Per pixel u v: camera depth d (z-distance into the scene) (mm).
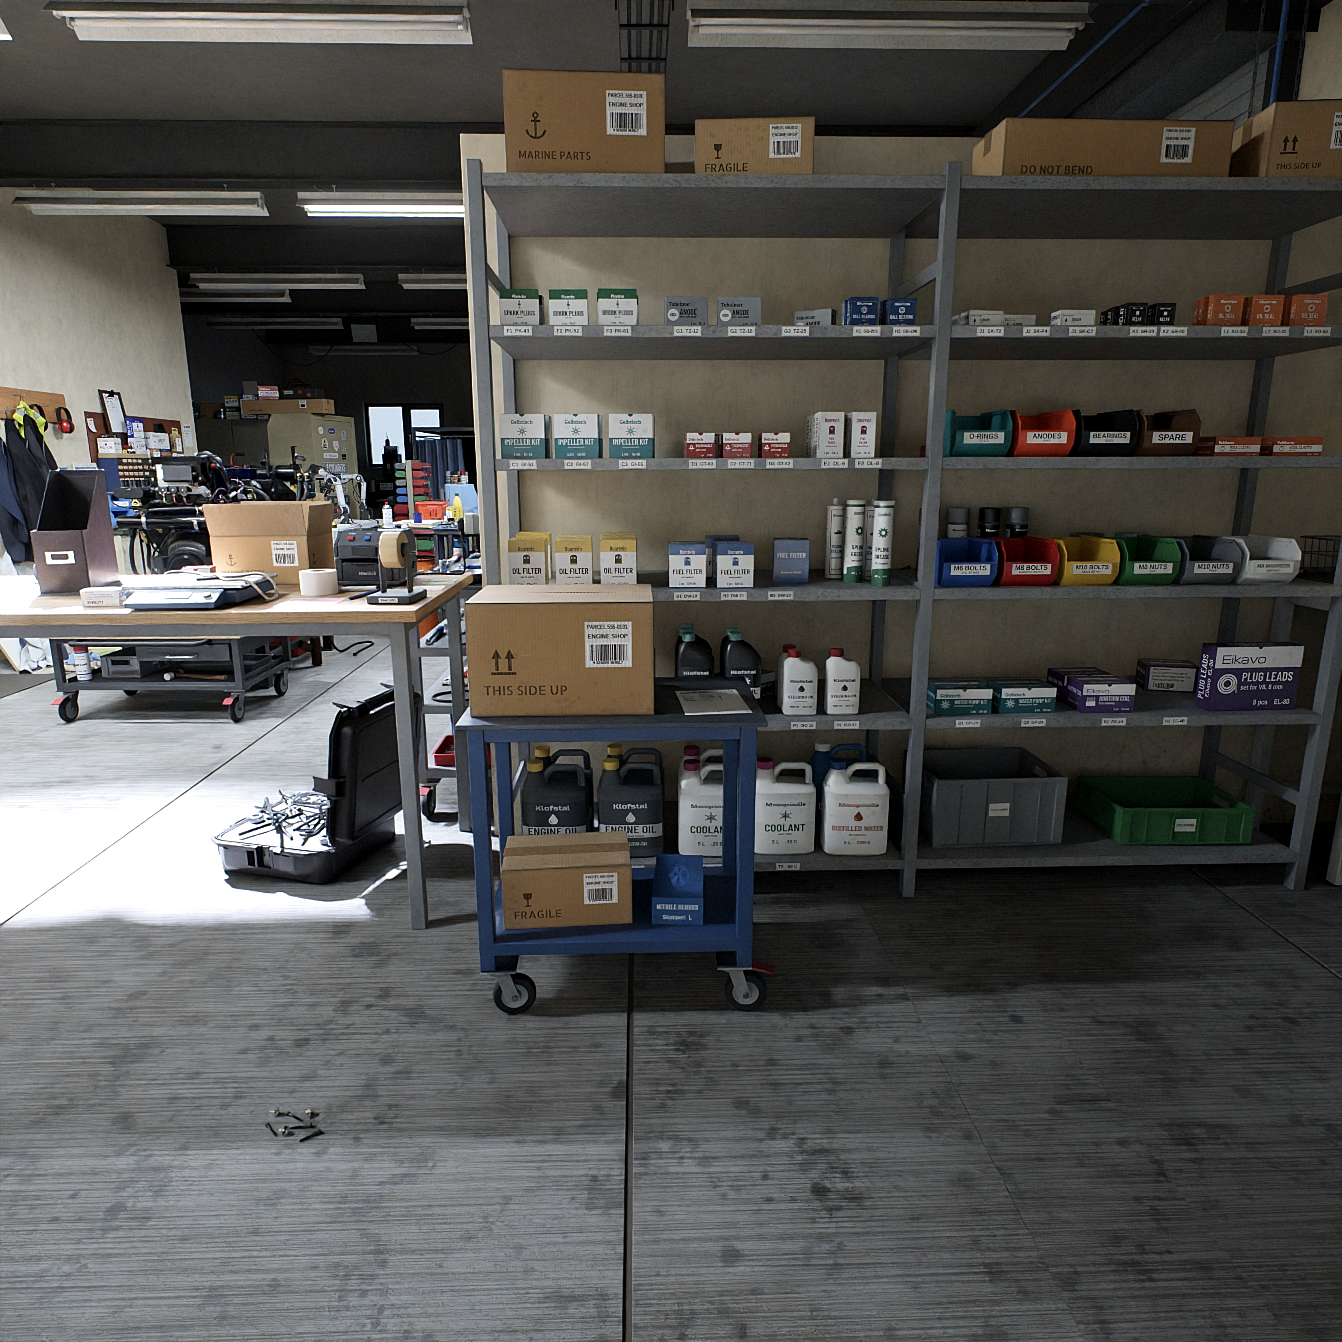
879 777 2626
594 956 2316
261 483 5174
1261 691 2568
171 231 8077
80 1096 1806
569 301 2273
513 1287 1382
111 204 5667
